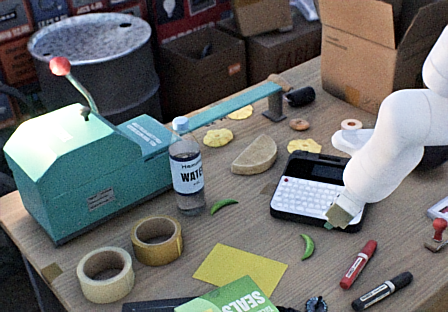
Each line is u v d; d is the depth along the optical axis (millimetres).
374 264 1121
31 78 2601
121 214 1289
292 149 1436
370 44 1454
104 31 2451
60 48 2342
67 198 1173
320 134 1488
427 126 715
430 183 1303
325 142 1458
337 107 1587
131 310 1061
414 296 1055
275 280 1103
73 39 2405
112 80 2261
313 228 1211
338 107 1587
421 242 1160
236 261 1149
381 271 1106
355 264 1100
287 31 2859
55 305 1527
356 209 884
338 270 1115
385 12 1350
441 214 1195
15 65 2532
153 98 2463
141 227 1191
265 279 1107
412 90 732
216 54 2737
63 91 2281
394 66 1427
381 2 1340
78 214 1207
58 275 1155
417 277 1089
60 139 1166
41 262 1188
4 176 1795
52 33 2467
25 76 2579
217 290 934
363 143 901
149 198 1309
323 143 1455
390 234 1183
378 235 1183
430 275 1092
